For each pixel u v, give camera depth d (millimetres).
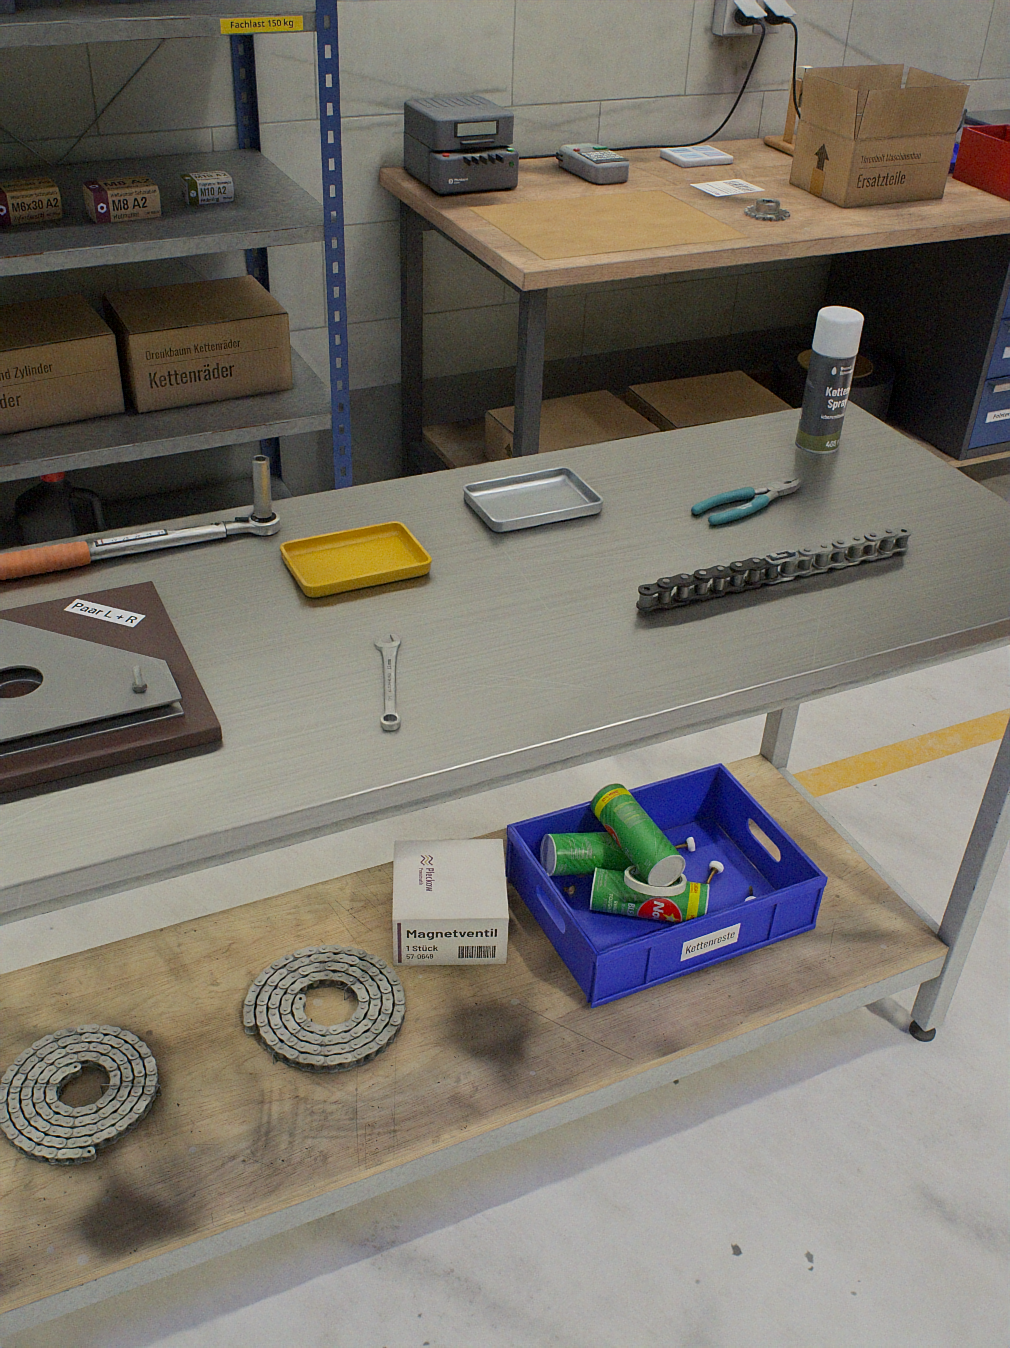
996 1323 1785
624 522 1721
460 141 2933
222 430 2697
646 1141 2003
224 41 2841
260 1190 1657
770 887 2121
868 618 1556
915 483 1850
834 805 2661
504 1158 1969
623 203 2980
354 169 3124
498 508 1730
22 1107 1717
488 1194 1919
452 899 1948
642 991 1949
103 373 2678
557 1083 1809
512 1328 1756
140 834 1204
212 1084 1784
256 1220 1644
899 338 3600
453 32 3045
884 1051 2160
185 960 1961
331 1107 1762
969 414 3426
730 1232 1884
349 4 2911
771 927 2000
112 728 1293
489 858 2022
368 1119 1750
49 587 1538
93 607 1474
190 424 2712
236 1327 1741
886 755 2799
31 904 1165
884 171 3022
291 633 1480
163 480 3353
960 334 3390
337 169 2499
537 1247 1854
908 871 2512
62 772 1258
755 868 2156
